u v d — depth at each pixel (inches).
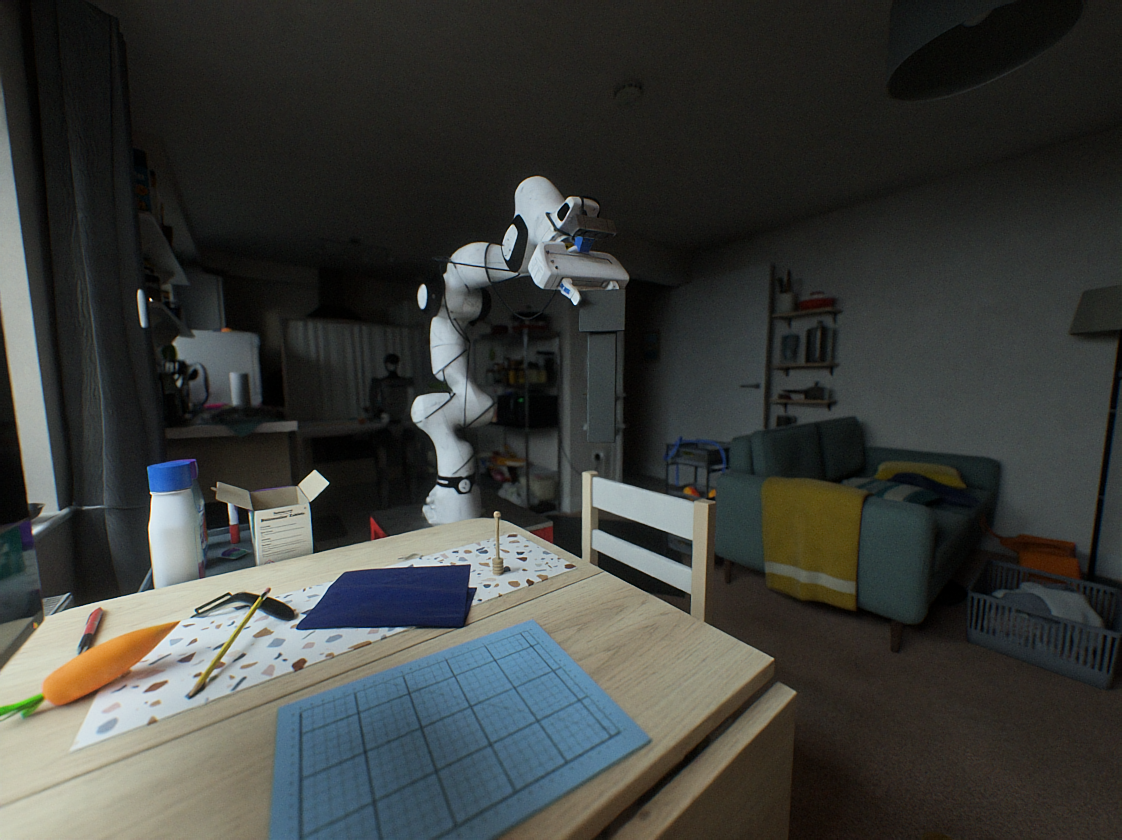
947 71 47.29
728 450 89.82
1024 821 38.92
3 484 13.38
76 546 45.72
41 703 16.23
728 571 84.51
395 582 26.18
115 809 12.48
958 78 46.88
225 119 76.46
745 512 78.61
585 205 27.76
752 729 16.32
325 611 22.82
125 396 47.84
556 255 27.99
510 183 102.23
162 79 66.33
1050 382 90.71
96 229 45.72
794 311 131.66
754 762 16.18
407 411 177.03
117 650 17.42
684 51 61.89
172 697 16.83
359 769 13.56
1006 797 41.16
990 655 62.21
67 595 33.89
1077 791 41.67
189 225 118.45
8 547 13.38
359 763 13.77
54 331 45.28
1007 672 58.58
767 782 17.08
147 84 67.39
